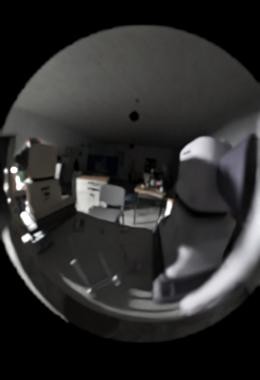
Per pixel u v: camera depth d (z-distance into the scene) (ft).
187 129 10.190
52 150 0.930
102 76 3.046
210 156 0.487
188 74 2.416
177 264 0.558
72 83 2.638
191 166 0.646
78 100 5.038
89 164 17.583
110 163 19.958
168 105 6.406
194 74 2.223
